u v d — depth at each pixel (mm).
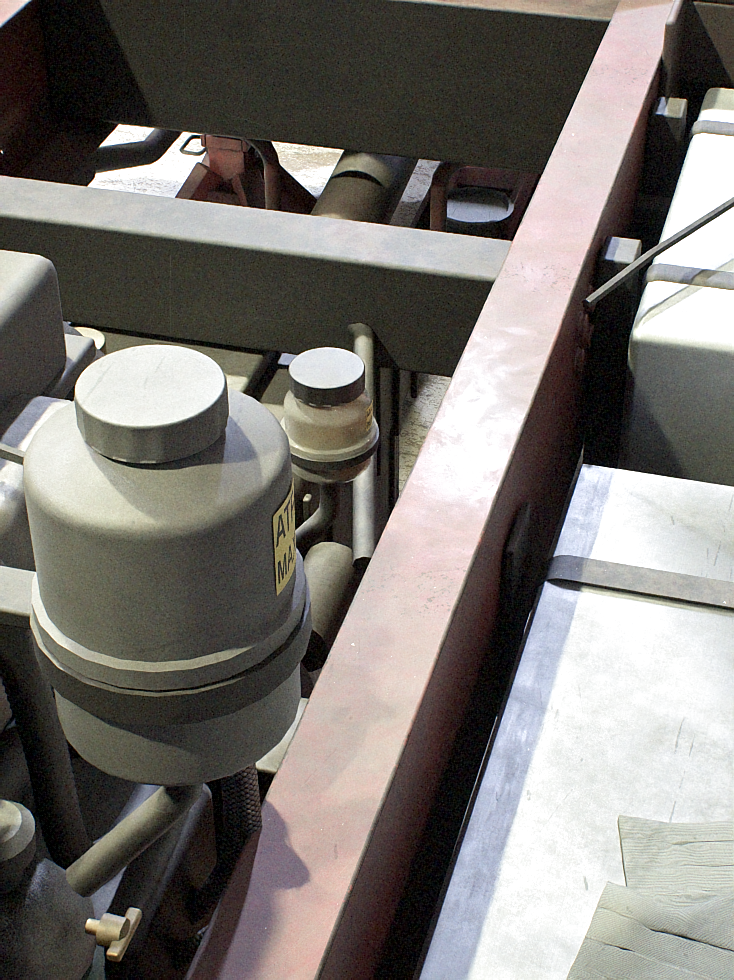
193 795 864
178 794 862
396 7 2270
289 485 755
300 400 1444
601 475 1614
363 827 1131
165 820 869
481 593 1403
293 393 1451
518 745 1343
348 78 2345
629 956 1173
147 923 1133
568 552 1526
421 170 3850
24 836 894
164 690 755
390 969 1269
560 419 1706
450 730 1361
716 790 1305
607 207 1804
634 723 1361
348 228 1782
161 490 718
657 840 1256
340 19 2300
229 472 729
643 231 2116
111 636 744
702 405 1719
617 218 1904
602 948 1180
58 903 923
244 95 2401
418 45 2292
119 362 747
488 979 1172
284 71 2365
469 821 1283
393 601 1306
